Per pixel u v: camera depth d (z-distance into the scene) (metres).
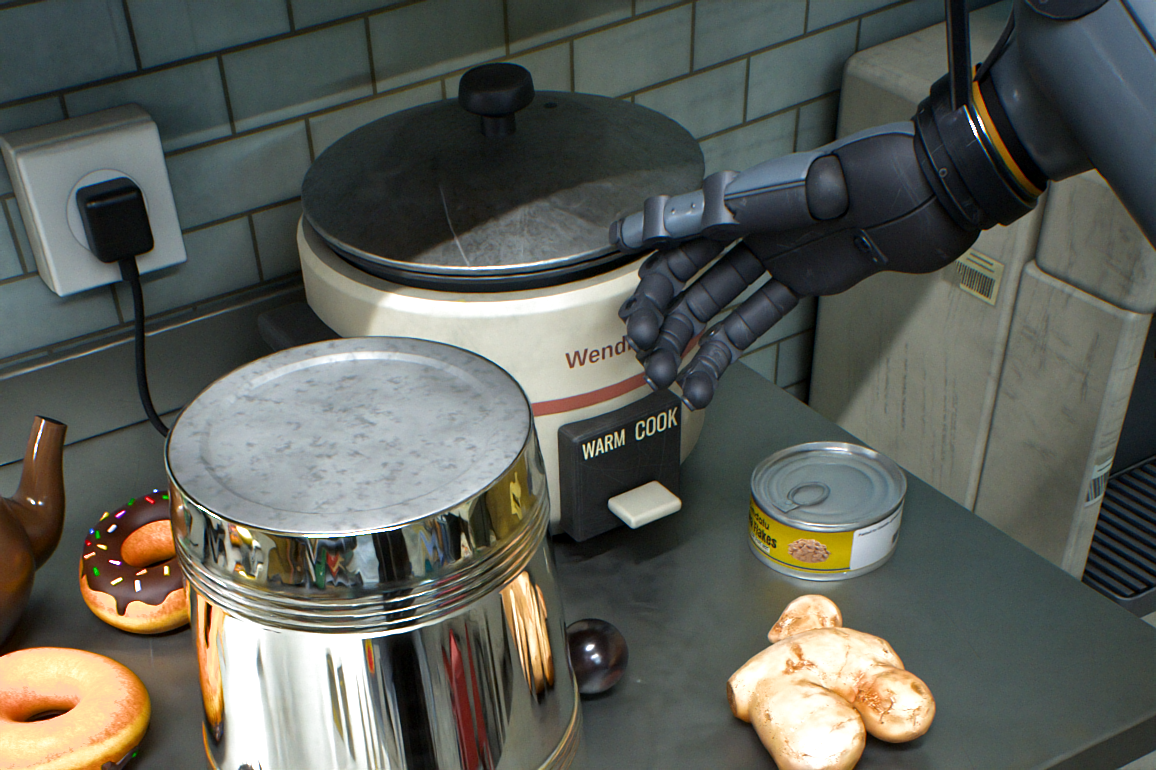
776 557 0.879
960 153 0.637
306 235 0.868
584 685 0.799
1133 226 0.997
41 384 1.005
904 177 0.657
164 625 0.868
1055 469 1.129
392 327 0.821
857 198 0.673
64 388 1.014
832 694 0.752
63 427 0.886
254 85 0.981
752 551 0.899
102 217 0.915
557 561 0.908
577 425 0.843
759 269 0.745
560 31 1.065
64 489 0.904
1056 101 0.572
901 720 0.749
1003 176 0.639
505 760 0.682
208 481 0.622
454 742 0.659
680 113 1.151
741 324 0.756
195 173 0.993
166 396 1.053
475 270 0.789
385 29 1.003
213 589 0.630
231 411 0.664
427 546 0.599
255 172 1.012
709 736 0.788
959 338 1.163
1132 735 0.780
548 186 0.813
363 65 1.009
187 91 0.963
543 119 0.864
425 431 0.642
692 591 0.877
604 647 0.792
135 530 0.906
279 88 0.990
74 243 0.941
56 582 0.927
